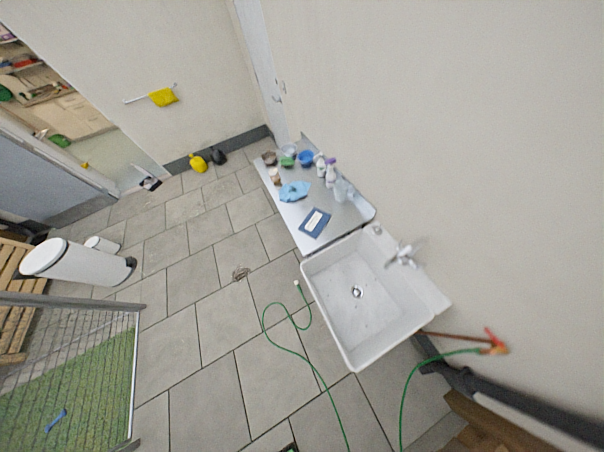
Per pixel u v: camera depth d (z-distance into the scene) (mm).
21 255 2033
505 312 612
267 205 2413
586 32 272
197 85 2345
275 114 2279
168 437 1310
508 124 394
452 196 592
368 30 591
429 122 549
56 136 4216
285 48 1181
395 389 1288
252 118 2975
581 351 465
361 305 1138
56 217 2583
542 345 550
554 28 294
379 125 741
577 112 310
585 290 405
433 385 1274
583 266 390
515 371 689
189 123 2613
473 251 615
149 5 1745
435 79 482
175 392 1447
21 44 3363
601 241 352
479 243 582
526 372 646
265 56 1630
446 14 403
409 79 544
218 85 2447
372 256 1152
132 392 1422
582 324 438
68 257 1616
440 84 476
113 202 2838
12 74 3525
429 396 1247
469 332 826
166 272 2066
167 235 2361
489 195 492
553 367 550
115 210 2776
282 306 1694
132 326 1664
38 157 2090
